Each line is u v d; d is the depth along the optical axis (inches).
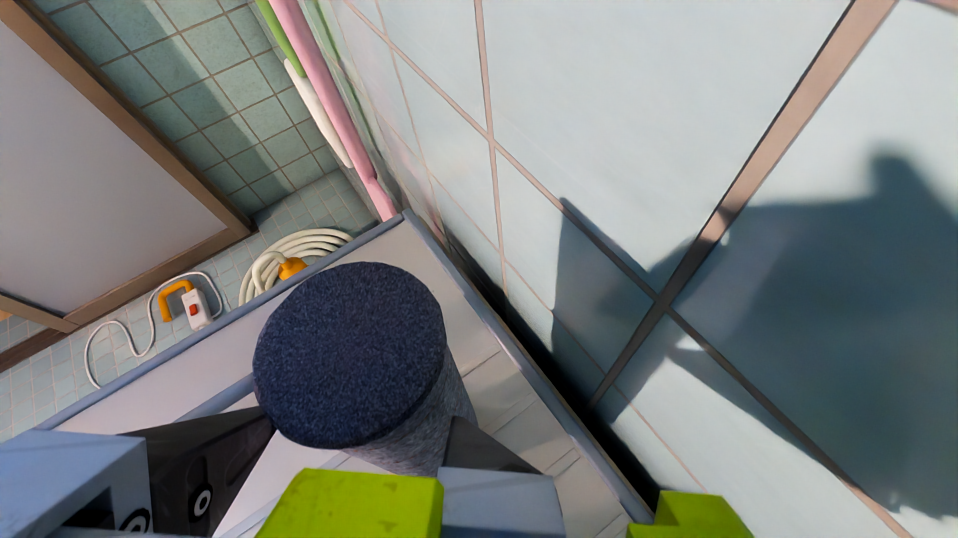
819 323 3.46
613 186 4.87
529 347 13.89
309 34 13.11
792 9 2.42
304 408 4.59
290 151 46.10
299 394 4.69
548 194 6.43
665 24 3.16
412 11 7.01
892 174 2.45
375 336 5.00
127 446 3.03
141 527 3.15
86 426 12.06
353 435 4.39
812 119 2.65
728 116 3.14
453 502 2.81
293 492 2.24
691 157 3.65
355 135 16.70
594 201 5.41
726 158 3.35
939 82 2.07
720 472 6.65
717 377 5.22
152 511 3.29
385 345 4.92
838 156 2.64
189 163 39.12
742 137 3.13
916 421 3.20
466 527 2.62
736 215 3.58
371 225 46.44
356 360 4.85
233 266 45.50
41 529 2.41
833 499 4.58
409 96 9.84
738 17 2.70
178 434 4.07
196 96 37.06
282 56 33.51
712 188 3.64
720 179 3.52
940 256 2.47
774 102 2.80
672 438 7.58
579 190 5.58
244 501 10.64
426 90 8.59
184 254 44.37
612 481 9.94
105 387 12.49
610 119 4.28
